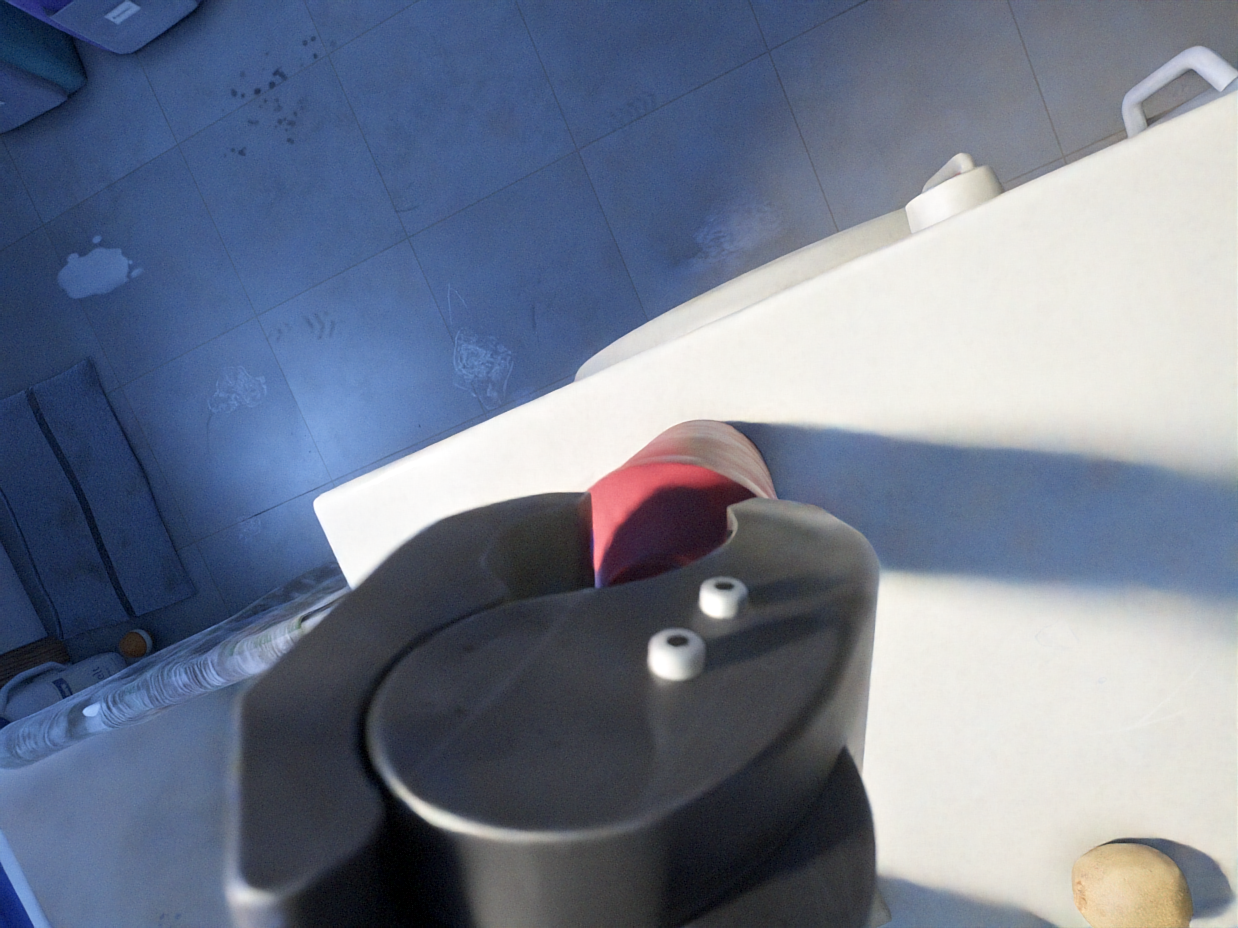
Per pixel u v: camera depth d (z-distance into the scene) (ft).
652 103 4.197
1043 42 3.820
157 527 5.175
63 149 4.876
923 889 1.290
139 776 2.601
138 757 2.622
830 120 4.051
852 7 3.946
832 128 4.056
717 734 0.209
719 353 1.205
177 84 4.668
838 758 0.257
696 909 0.195
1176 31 3.713
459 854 0.180
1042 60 3.833
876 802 1.280
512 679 0.240
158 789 2.646
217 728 2.958
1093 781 1.211
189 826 2.701
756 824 0.203
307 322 4.772
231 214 4.744
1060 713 1.202
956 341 1.141
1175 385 1.098
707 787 0.188
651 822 0.178
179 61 4.642
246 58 4.564
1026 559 1.174
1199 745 1.173
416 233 4.554
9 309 5.141
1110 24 3.757
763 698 0.226
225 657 1.917
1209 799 1.184
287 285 4.755
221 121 4.657
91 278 4.988
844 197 4.101
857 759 0.316
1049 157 3.898
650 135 4.226
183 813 2.699
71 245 4.978
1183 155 1.050
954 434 1.163
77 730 2.029
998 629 1.198
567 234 4.396
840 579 0.311
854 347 1.168
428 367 4.678
